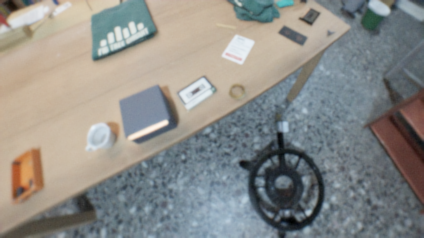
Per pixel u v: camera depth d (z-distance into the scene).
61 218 0.515
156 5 0.808
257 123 1.173
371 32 1.889
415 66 1.525
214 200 0.823
